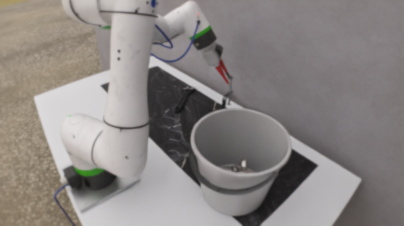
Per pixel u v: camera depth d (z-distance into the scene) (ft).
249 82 3.928
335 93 2.806
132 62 1.756
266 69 3.549
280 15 2.997
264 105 3.859
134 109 1.875
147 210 2.388
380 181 2.651
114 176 2.648
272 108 3.748
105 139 1.950
